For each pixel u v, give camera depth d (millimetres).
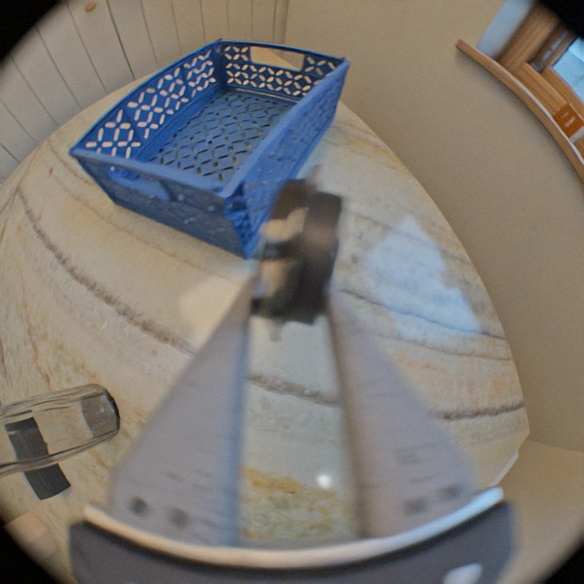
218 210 163
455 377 262
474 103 255
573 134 126
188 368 57
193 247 260
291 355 246
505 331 459
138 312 234
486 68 173
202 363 59
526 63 136
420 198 322
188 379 54
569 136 136
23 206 233
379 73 381
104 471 174
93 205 256
